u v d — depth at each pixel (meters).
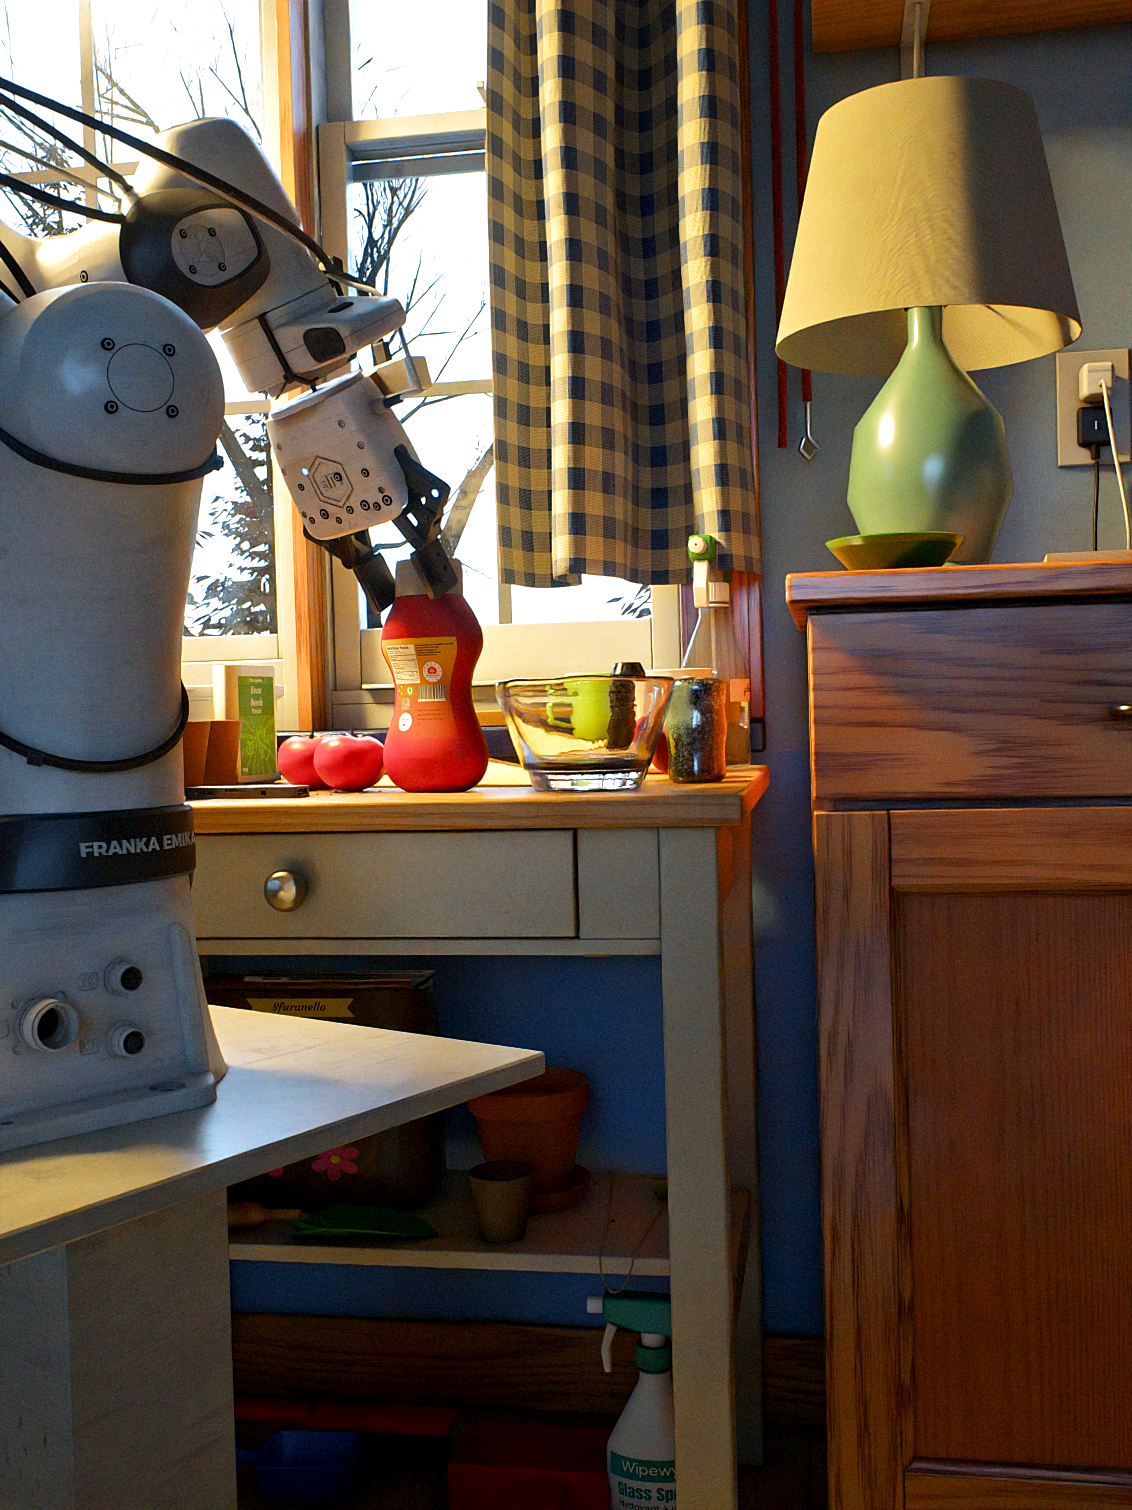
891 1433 1.145
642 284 1.575
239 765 1.342
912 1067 1.143
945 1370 1.146
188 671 1.763
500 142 1.520
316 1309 1.671
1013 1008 1.129
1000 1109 1.133
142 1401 0.731
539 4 1.448
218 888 1.121
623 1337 1.600
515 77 1.555
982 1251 1.138
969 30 1.492
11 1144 0.644
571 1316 1.622
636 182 1.572
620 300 1.532
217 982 1.441
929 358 1.323
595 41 1.463
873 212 1.250
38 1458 0.713
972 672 1.118
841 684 1.135
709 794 1.033
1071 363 1.499
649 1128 1.601
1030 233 1.244
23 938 0.680
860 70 1.531
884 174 1.250
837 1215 1.147
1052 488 1.511
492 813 1.056
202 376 0.672
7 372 0.648
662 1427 1.298
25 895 0.694
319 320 1.026
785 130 1.546
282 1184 1.437
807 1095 1.571
